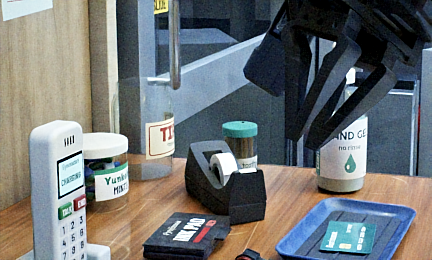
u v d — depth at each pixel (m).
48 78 1.024
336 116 0.538
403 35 0.582
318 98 0.499
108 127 1.139
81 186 0.675
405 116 2.433
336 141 0.994
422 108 2.754
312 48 3.002
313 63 3.027
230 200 0.885
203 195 0.956
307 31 0.508
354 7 0.498
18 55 0.955
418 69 3.863
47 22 1.015
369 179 1.074
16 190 0.964
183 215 0.877
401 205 0.921
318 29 0.501
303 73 0.515
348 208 0.936
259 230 0.881
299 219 0.917
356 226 0.873
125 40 1.203
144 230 0.878
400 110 2.434
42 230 0.647
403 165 2.459
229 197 0.884
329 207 0.936
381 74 0.535
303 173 1.100
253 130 1.052
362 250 0.805
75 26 1.085
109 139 0.951
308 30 0.507
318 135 0.538
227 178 0.940
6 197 0.944
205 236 0.815
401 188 1.036
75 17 1.084
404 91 2.450
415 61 0.583
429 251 0.825
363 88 0.537
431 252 0.822
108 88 1.130
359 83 2.515
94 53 1.126
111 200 0.978
